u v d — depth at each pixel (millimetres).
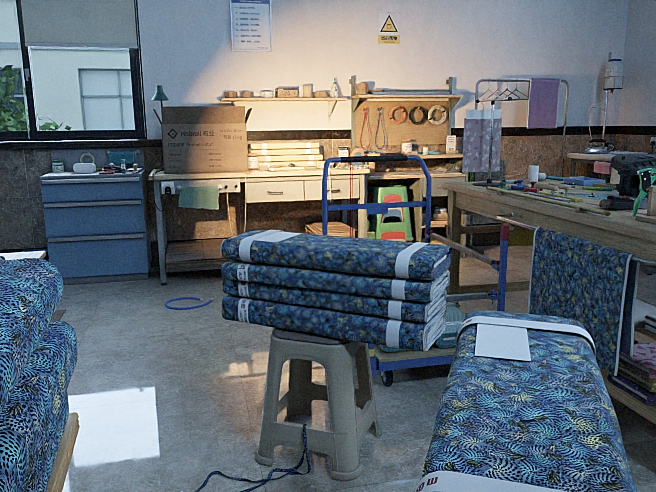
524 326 1121
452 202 3354
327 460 2048
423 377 2702
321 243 1945
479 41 5130
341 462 1935
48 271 700
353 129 4960
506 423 780
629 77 5425
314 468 2002
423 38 5010
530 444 729
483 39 5135
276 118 4855
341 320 1878
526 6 5168
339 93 4935
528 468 678
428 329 1800
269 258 1947
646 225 1983
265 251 1949
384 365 2461
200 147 4201
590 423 775
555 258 2283
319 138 4940
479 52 5150
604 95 5516
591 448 720
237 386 2630
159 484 1922
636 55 5326
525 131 5367
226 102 4738
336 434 1930
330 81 4899
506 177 5424
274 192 4287
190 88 4654
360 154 4564
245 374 2755
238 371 2789
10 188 4475
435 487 642
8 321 517
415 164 5193
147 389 2610
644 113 5273
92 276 4343
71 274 4277
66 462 684
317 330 1923
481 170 3345
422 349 1776
